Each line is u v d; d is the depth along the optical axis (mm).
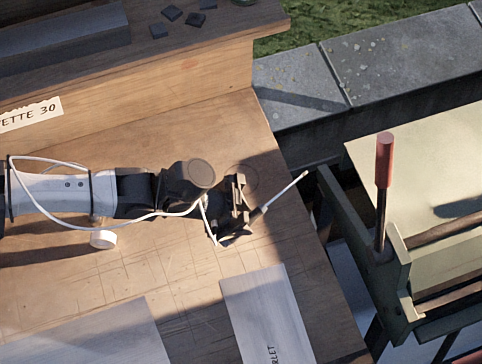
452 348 2200
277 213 1742
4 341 1597
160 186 1359
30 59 1379
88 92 1701
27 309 1630
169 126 1841
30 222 1723
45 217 1730
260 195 1761
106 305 1638
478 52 2396
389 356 2200
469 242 1575
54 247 1697
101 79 1400
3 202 1258
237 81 1861
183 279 1668
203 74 1793
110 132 1832
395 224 1677
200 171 1340
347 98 2313
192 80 1797
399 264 1509
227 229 1440
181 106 1868
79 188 1311
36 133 1756
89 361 1581
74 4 1464
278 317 1631
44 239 1705
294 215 1740
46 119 1727
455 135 1782
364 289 2311
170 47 1405
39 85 1366
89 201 1314
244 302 1645
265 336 1611
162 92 1796
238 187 1423
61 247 1697
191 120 1850
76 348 1593
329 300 1650
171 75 1754
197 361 1586
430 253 1558
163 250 1698
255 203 1752
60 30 1383
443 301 1597
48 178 1307
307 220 1735
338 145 2482
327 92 2316
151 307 1638
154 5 1469
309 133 2356
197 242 1707
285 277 1672
